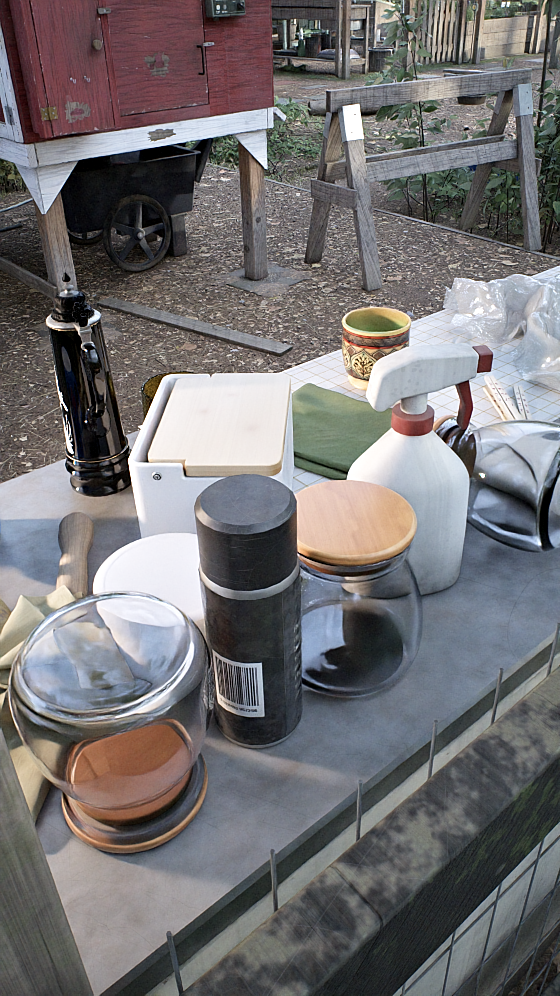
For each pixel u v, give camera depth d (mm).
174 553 639
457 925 406
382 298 3738
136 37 3038
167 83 3197
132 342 3370
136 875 490
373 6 13335
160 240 4632
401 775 567
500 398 974
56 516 816
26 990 285
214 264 4241
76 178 3785
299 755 561
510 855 415
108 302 3739
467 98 8706
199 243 4570
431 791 381
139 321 3577
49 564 750
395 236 4592
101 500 839
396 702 599
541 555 743
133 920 466
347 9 10459
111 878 488
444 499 641
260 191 3766
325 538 545
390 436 633
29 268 4263
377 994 366
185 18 3131
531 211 4218
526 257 4202
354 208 3670
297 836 509
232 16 3256
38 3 2609
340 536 546
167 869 492
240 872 489
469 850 364
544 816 427
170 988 475
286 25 13302
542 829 436
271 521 461
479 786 382
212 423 725
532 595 696
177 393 778
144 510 697
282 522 465
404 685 613
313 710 595
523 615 675
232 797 534
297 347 3288
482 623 668
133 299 3819
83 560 718
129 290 3924
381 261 4205
